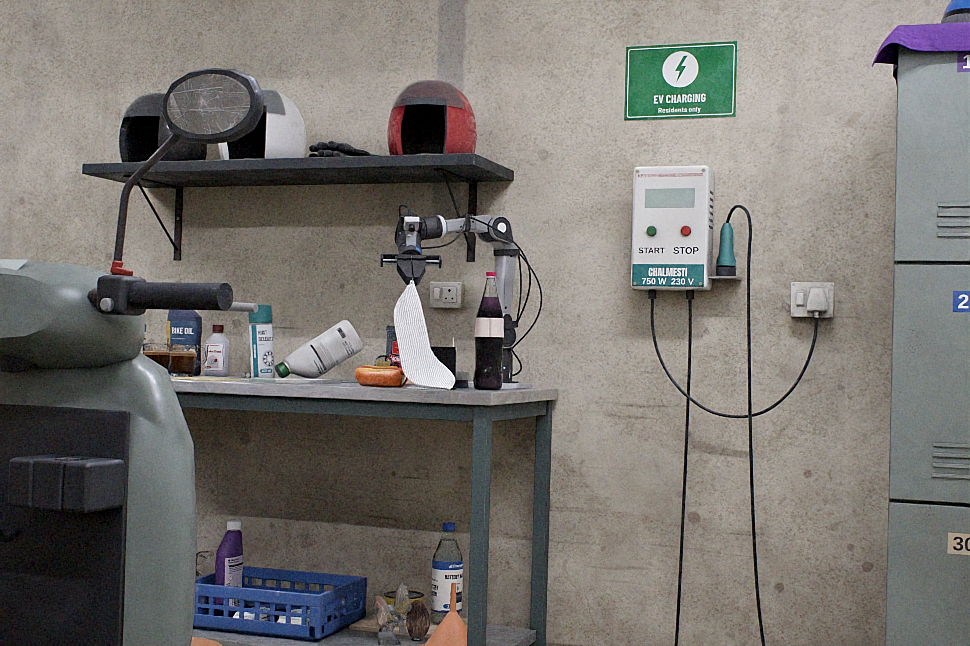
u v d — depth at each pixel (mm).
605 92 3492
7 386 1666
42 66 4122
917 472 2779
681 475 3391
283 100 3589
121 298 1484
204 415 3881
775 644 3296
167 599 1600
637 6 3469
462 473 3597
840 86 3284
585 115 3509
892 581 2789
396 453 3666
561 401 3507
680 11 3429
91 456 1607
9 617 1644
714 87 3390
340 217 3748
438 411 3039
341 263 3743
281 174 3567
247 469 3826
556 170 3532
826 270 3282
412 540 3642
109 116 4030
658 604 3401
